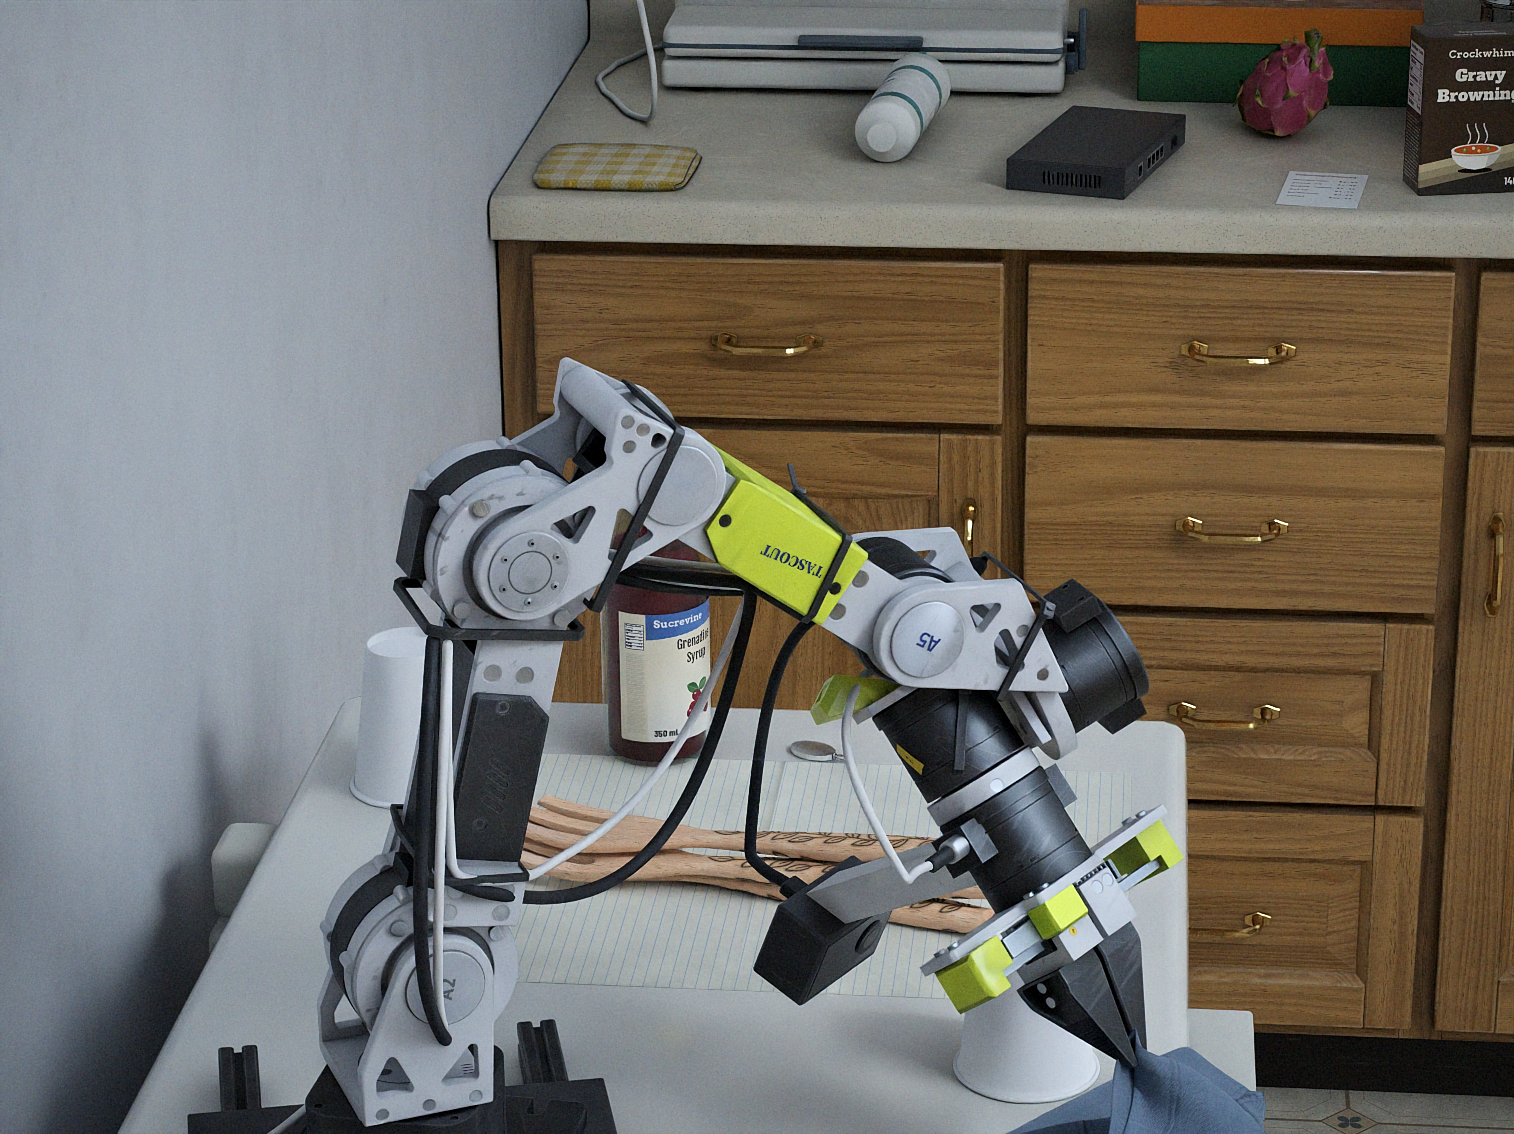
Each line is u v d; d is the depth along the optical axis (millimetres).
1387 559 3292
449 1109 1673
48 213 1949
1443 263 3211
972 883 1760
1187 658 3347
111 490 2084
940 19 3581
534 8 3477
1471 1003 3442
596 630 3399
